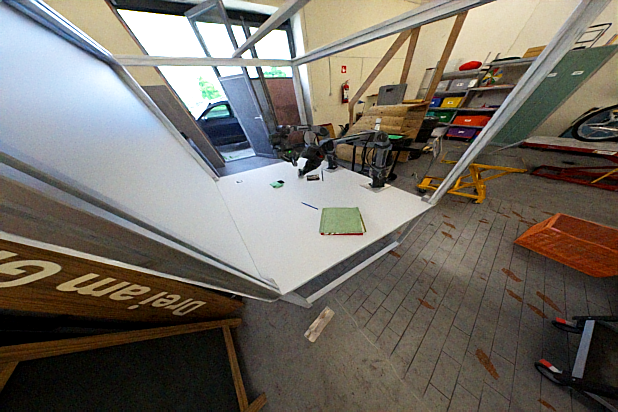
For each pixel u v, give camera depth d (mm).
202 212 470
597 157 2789
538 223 1468
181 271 200
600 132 2598
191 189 529
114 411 406
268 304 1131
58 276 469
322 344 932
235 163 3740
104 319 690
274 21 504
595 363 691
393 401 745
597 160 2692
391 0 3168
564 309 999
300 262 602
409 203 867
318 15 2743
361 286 1195
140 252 159
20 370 348
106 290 566
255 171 1395
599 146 1969
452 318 997
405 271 1272
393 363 849
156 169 378
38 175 103
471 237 1512
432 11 469
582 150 1977
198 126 3119
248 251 662
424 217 1784
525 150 3276
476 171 1938
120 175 240
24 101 176
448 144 3928
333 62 3365
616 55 2371
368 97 4436
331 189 1048
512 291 1103
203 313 944
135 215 152
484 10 2969
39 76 227
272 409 748
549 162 2743
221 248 410
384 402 745
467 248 1414
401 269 1288
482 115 3722
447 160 1717
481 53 3279
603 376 660
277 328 1010
